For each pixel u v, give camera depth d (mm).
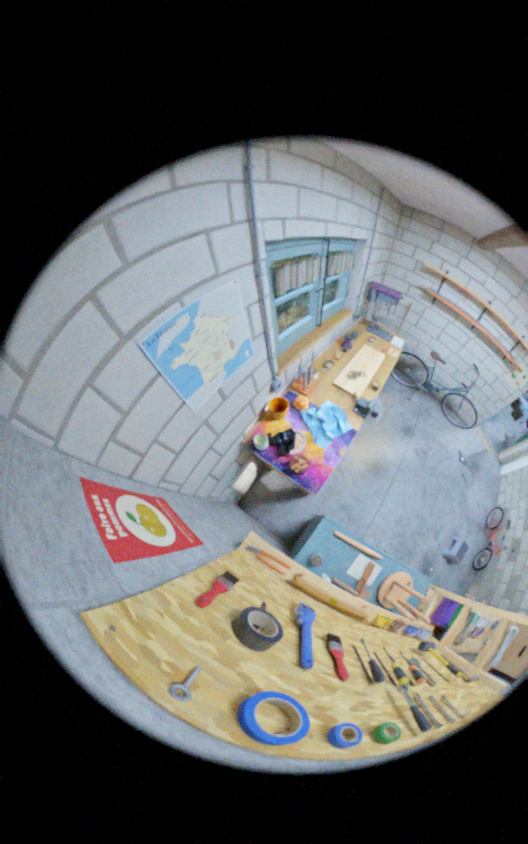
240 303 524
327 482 2034
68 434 211
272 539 1554
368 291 1290
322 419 1258
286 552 1416
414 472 2073
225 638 223
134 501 440
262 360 910
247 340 706
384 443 2196
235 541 895
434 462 2118
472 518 1829
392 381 2553
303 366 1396
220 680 110
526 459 1422
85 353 174
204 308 422
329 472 1170
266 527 1866
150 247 122
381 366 1503
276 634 273
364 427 2265
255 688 122
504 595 755
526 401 2840
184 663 107
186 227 138
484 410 1866
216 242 247
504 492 1777
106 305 150
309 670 219
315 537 1112
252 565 702
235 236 265
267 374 1039
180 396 583
